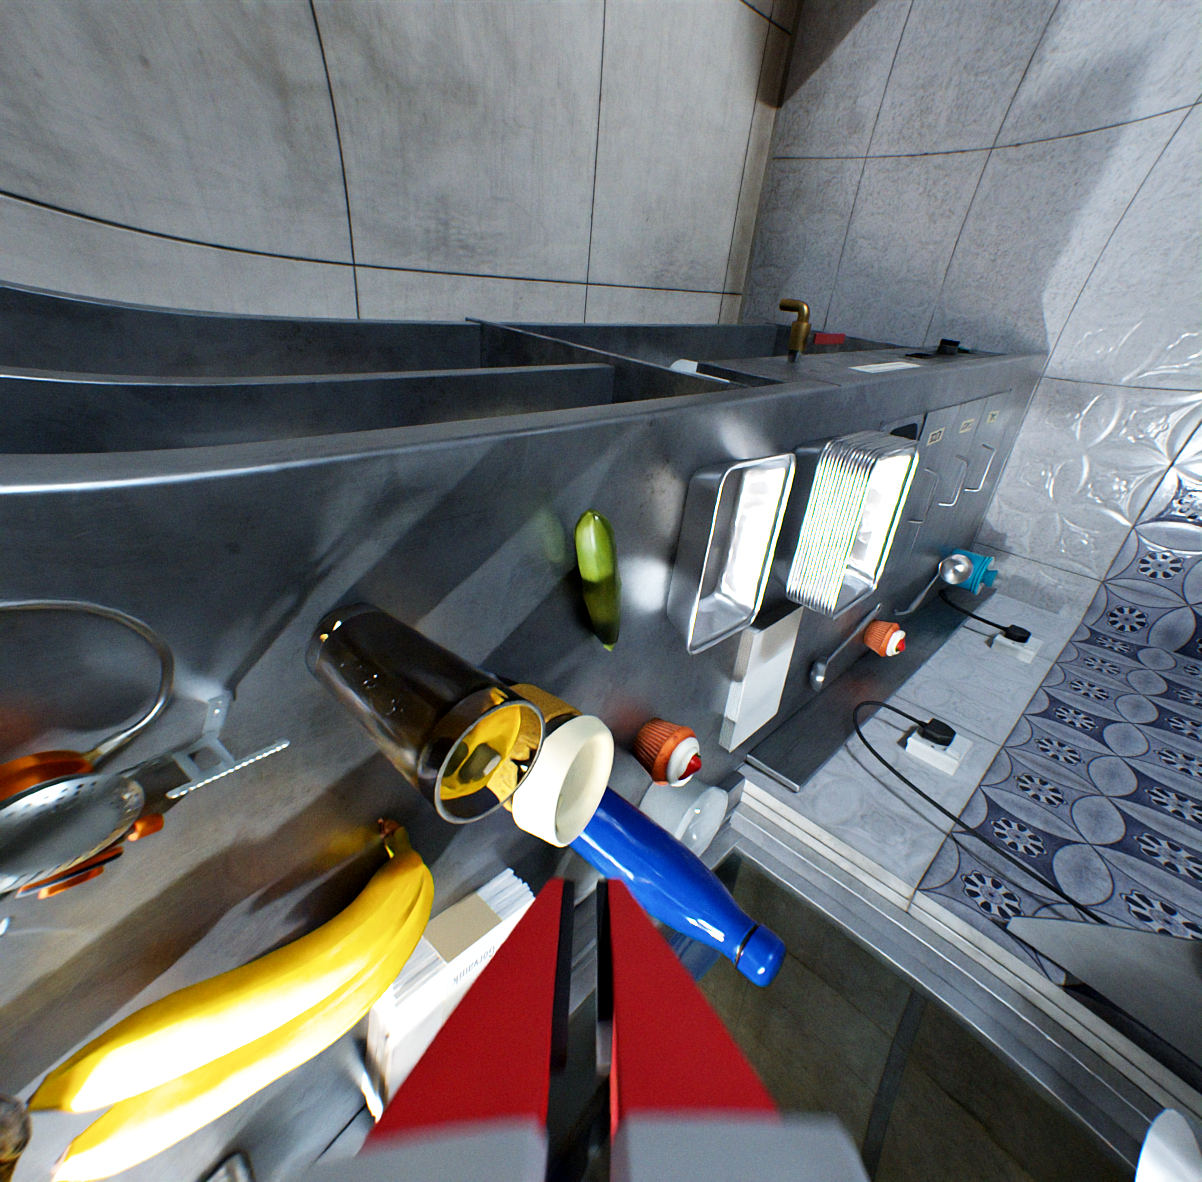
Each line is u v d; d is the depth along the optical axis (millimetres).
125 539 324
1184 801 1193
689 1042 77
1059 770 1212
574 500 549
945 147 1716
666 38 1571
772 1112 69
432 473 435
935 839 1023
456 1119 68
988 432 1501
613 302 1735
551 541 547
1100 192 1571
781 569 853
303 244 1153
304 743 440
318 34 1098
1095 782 1198
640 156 1627
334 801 478
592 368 1040
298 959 413
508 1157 61
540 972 89
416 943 473
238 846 434
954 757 1156
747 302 2153
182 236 1045
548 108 1403
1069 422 1684
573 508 552
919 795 1105
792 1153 63
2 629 311
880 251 1858
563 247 1553
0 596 306
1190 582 1633
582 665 649
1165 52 1511
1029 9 1605
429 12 1196
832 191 1901
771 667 987
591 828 649
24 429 594
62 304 858
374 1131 67
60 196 969
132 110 990
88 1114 448
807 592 825
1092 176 1574
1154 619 1689
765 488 740
